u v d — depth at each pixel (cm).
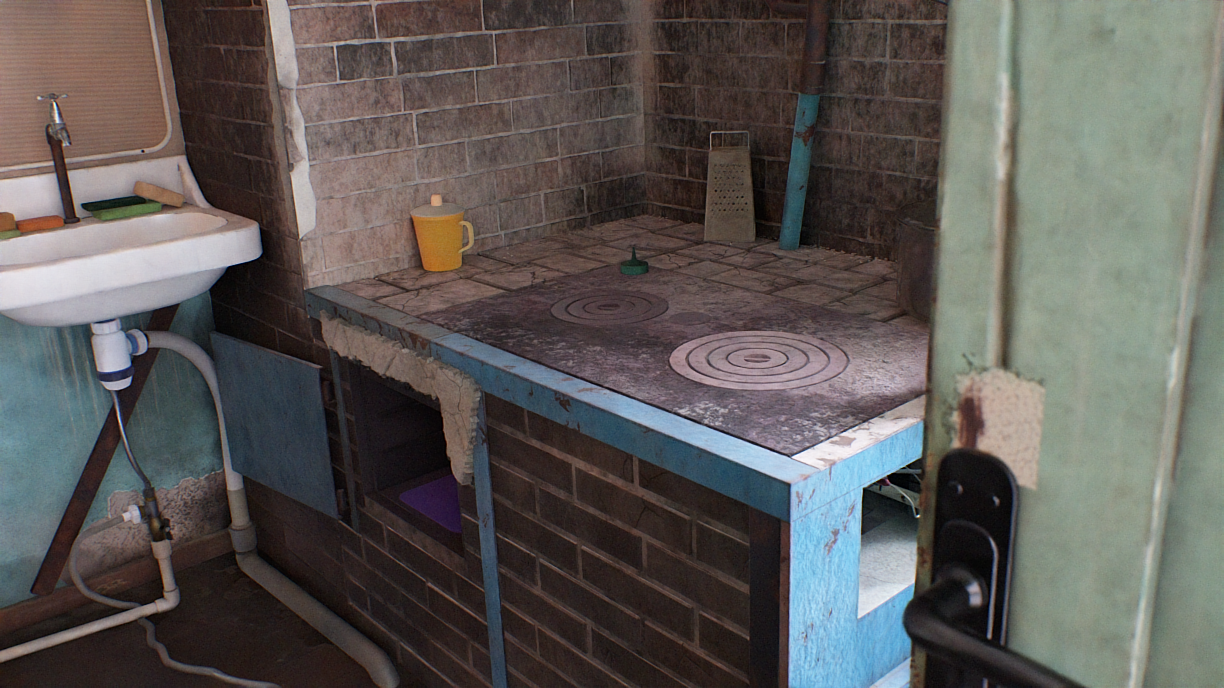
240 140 223.9
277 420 231.8
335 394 217.4
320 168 213.8
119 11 232.4
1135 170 44.2
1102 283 46.4
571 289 209.7
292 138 208.5
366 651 223.7
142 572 261.0
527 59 240.9
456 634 204.1
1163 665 49.8
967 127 49.4
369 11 213.4
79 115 231.6
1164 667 49.8
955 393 53.3
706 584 143.7
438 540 200.9
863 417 144.4
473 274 224.5
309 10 205.4
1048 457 50.3
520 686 190.1
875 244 224.3
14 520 241.1
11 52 220.6
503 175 243.4
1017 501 51.8
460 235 226.7
